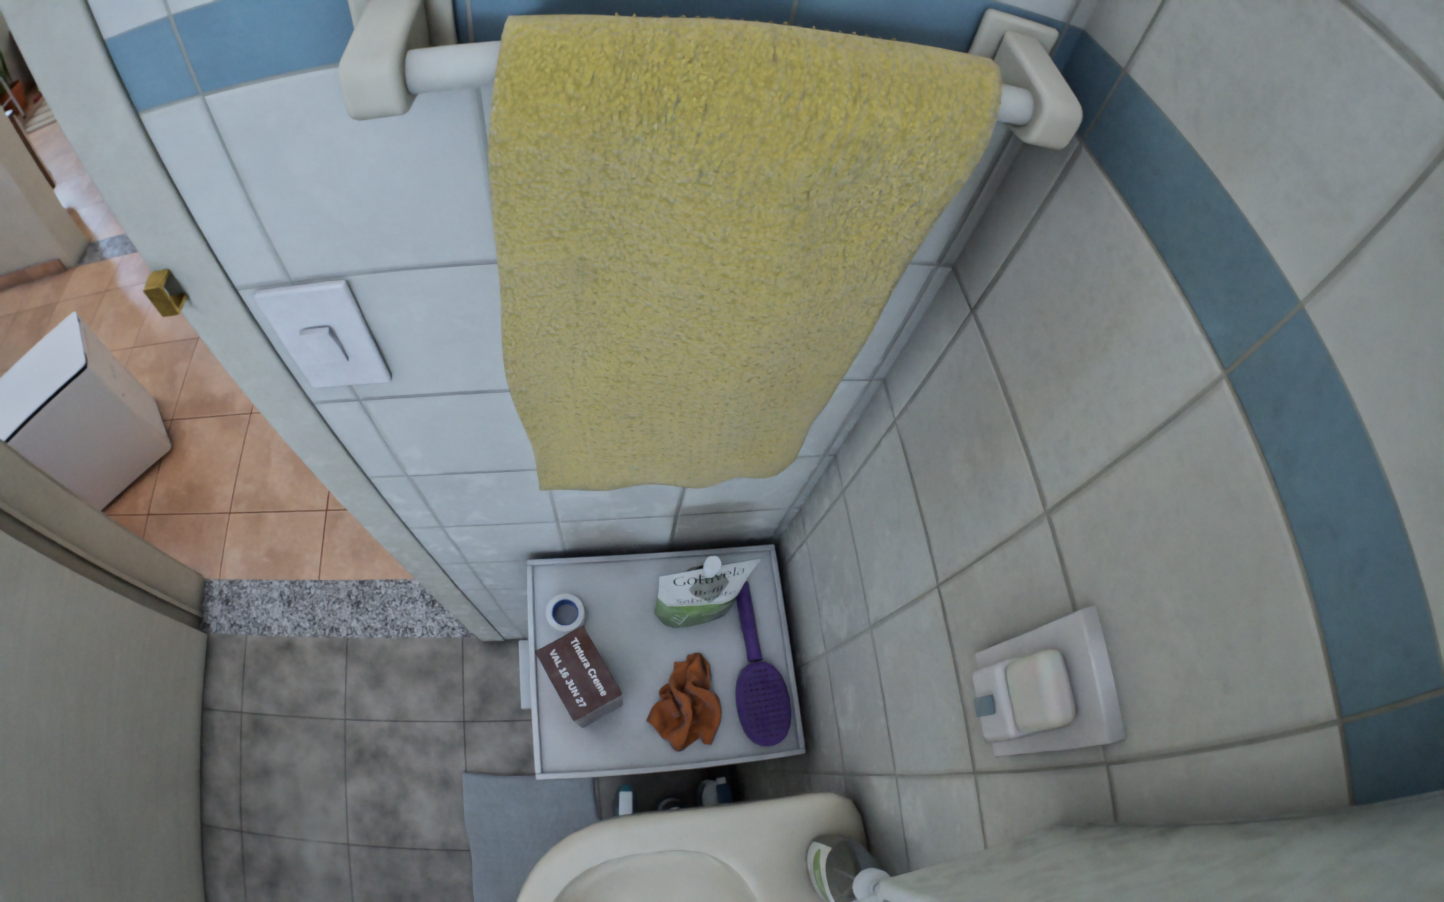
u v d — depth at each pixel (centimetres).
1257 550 18.8
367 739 124.7
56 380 106.1
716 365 36.6
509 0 22.7
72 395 110.2
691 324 33.6
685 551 88.5
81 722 75.8
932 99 22.5
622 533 83.2
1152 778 23.3
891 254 30.8
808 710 79.9
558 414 42.7
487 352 45.8
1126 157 24.2
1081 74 25.8
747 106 22.2
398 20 19.6
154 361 163.2
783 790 92.5
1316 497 15.9
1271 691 17.2
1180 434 23.2
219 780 112.6
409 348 44.0
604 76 20.8
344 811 115.9
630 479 51.0
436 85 20.7
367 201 31.5
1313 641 15.5
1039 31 24.4
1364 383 13.5
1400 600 11.8
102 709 83.0
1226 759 19.0
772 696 79.4
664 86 21.4
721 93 21.7
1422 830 7.4
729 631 84.6
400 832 116.0
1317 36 12.0
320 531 146.6
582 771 73.8
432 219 33.7
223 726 119.0
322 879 107.2
